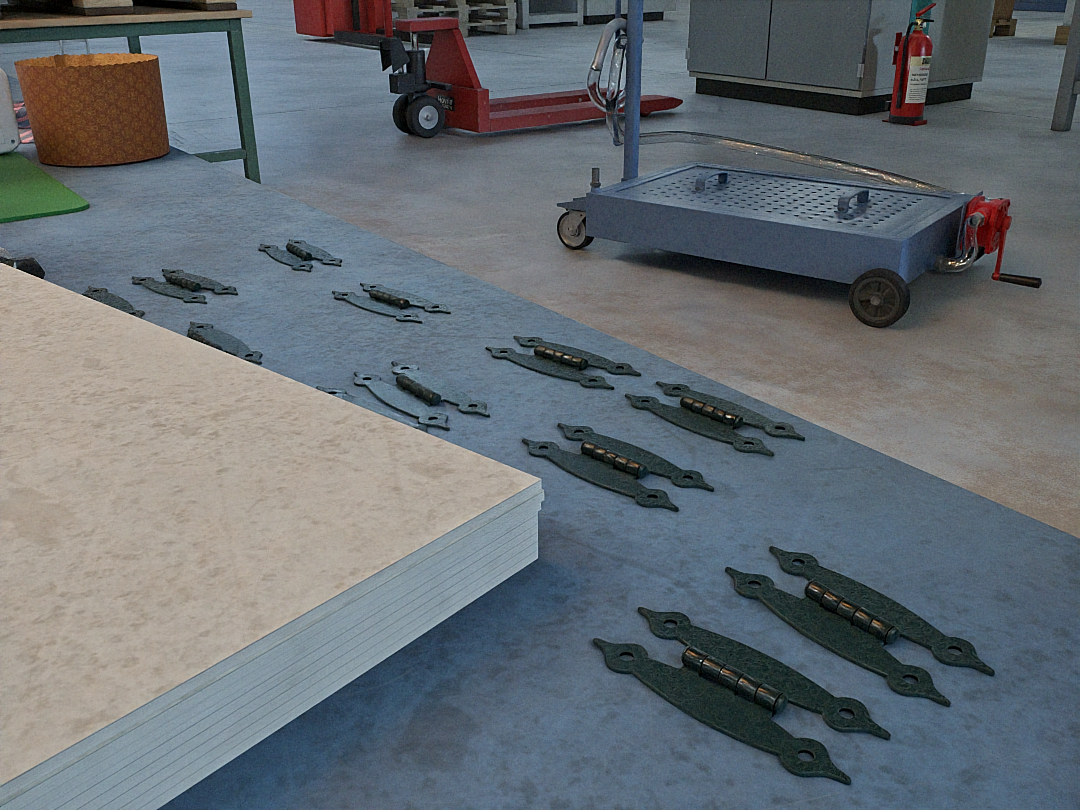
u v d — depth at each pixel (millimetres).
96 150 1047
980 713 290
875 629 320
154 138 1085
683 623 328
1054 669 308
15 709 245
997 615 333
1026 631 325
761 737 280
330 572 298
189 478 352
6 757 230
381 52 4304
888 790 264
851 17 4725
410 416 480
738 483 417
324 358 550
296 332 588
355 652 304
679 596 344
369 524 322
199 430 387
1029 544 372
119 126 1048
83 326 497
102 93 1027
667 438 456
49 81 1015
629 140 2728
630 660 311
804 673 307
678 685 300
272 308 629
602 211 2556
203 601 285
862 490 410
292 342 573
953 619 331
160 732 252
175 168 1043
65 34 3004
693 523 388
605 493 410
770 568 359
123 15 3063
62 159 1052
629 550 371
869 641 319
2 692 251
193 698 256
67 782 235
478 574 342
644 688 302
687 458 438
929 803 260
